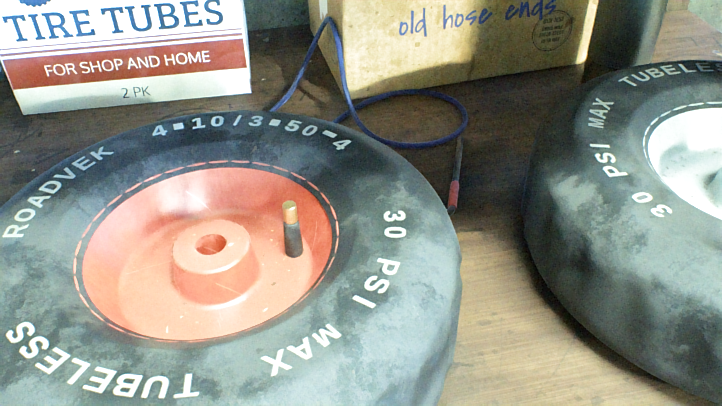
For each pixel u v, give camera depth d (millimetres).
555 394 346
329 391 258
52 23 527
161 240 372
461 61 584
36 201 346
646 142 392
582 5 580
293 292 340
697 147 426
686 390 329
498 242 436
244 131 394
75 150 529
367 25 538
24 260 312
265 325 286
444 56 576
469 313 390
